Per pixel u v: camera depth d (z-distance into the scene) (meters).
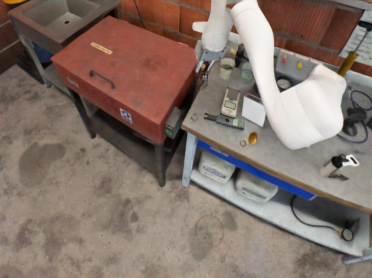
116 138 1.393
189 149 0.980
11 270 0.855
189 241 1.063
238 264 0.962
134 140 1.387
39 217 1.112
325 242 0.872
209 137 0.791
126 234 1.084
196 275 0.926
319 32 1.009
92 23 1.413
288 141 0.317
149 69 1.044
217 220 1.151
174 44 1.197
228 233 1.093
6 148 1.441
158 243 1.053
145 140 1.374
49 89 1.909
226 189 1.124
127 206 1.207
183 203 1.229
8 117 1.650
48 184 1.275
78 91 1.116
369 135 0.767
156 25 1.576
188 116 0.864
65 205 1.185
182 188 1.301
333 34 0.978
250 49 0.426
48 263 0.922
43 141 1.514
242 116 0.864
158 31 1.596
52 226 1.082
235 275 0.918
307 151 0.736
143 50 1.153
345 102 0.904
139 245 1.041
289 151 0.740
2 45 1.955
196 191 1.287
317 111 0.296
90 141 1.540
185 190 1.291
